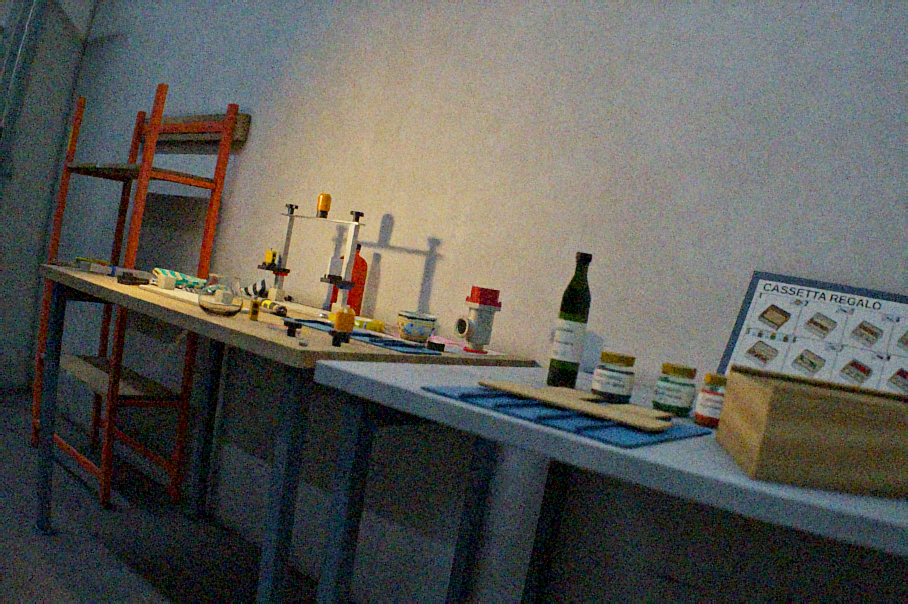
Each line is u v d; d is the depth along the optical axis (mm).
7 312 3843
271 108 2723
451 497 2107
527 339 1997
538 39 2039
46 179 3908
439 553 2117
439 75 2245
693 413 1424
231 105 2759
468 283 2124
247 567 2403
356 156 2429
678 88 1783
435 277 2196
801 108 1593
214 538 2586
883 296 1431
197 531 2612
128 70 3495
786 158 1613
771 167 1634
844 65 1529
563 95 1981
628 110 1863
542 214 1996
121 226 3242
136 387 2798
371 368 1307
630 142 1855
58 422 3520
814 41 1574
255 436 2638
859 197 1505
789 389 871
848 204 1520
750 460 908
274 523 1468
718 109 1718
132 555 2262
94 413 3270
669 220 1781
